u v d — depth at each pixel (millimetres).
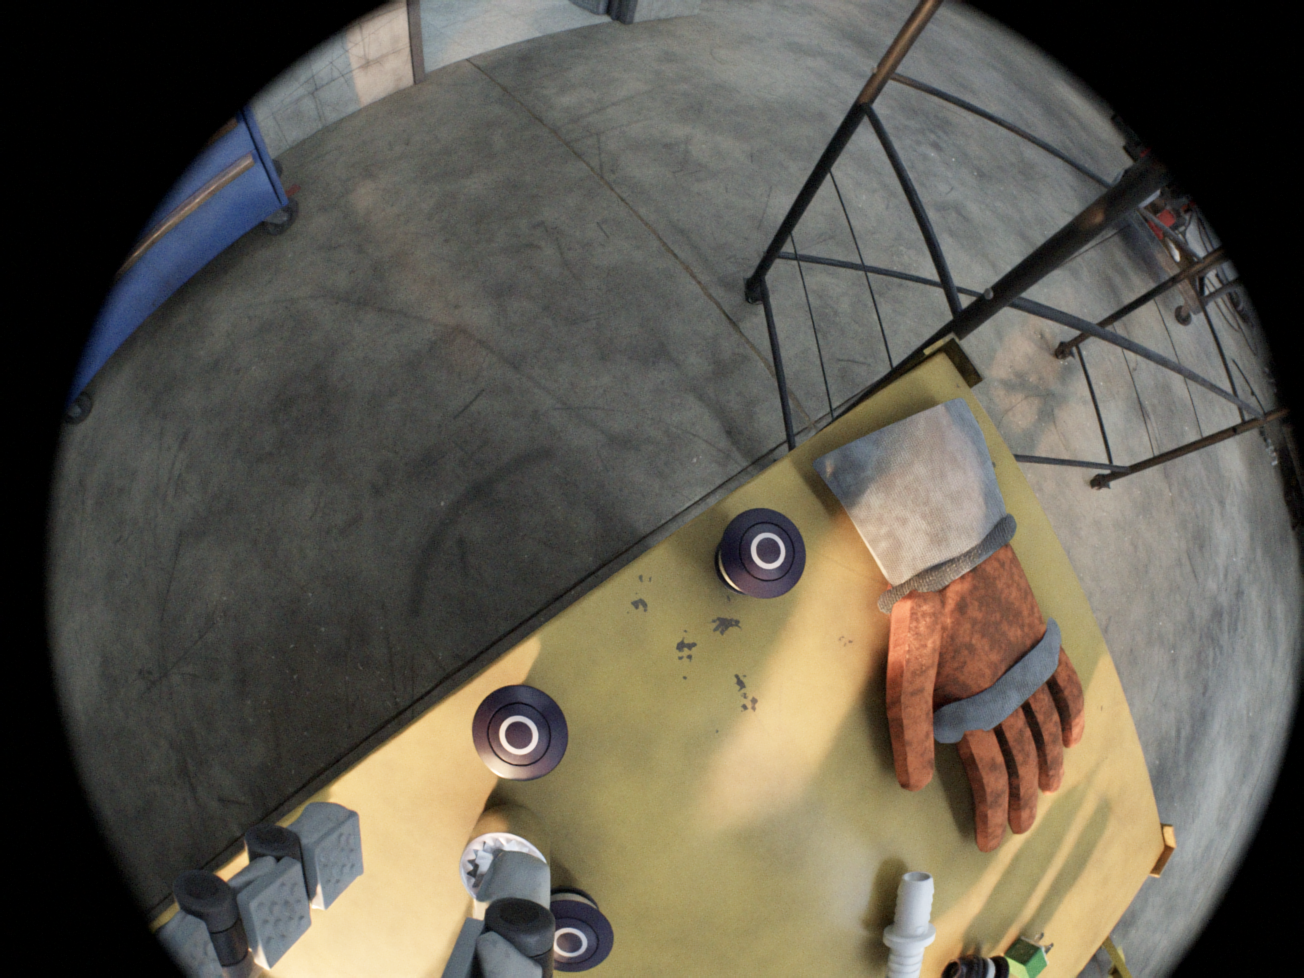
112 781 844
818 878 263
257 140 730
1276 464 2291
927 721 261
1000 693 265
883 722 281
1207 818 1602
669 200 1378
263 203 920
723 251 1382
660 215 1363
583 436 1238
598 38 1465
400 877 223
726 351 1336
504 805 237
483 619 1145
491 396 1209
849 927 262
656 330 1308
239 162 733
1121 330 1794
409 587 1121
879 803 275
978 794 262
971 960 257
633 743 255
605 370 1269
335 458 1118
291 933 73
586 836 245
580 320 1274
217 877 63
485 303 1234
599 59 1441
